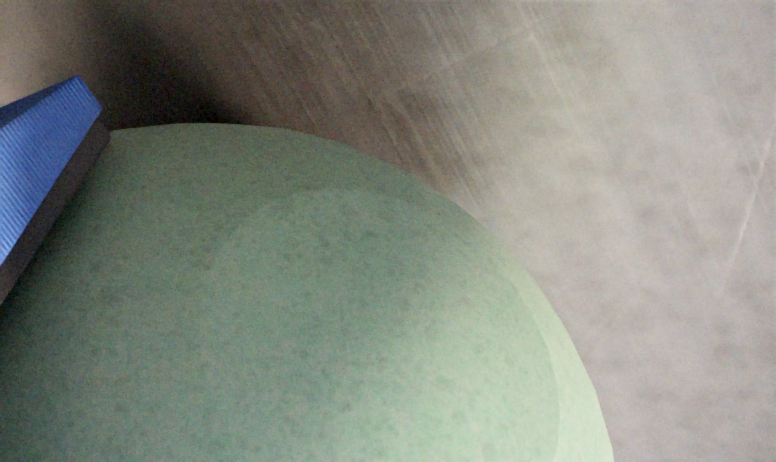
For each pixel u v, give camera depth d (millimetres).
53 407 99
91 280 103
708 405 156
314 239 105
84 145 107
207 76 136
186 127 119
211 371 99
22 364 101
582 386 115
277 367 99
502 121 136
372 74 134
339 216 107
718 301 147
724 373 153
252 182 109
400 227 109
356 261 105
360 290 103
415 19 130
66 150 104
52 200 103
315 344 100
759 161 136
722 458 161
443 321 105
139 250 104
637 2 126
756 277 144
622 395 157
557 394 110
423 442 100
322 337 101
